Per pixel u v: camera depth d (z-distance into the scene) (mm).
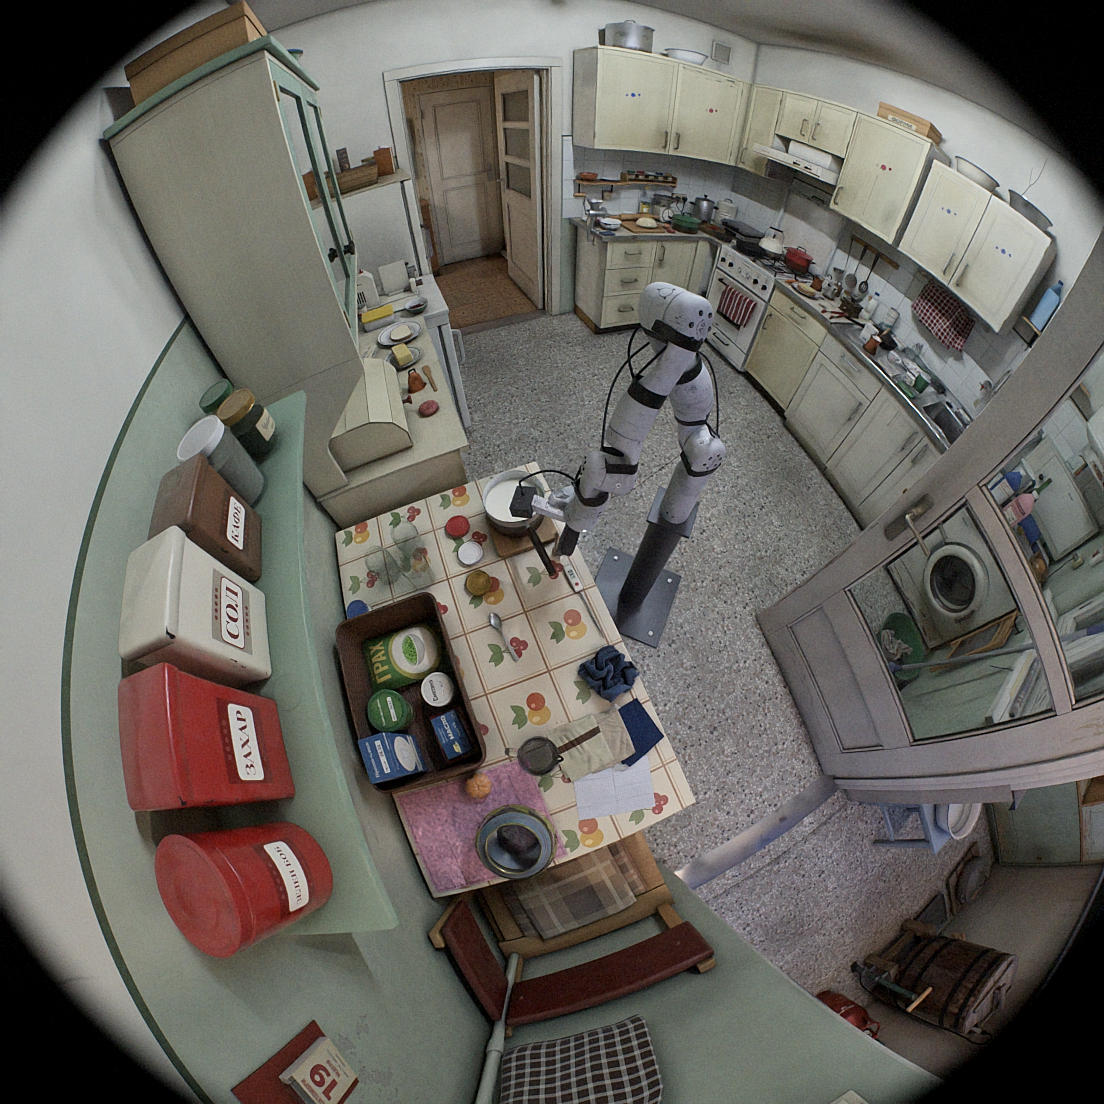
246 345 558
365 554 1053
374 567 1035
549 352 2621
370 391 1003
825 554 1890
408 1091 153
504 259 3502
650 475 2108
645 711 863
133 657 211
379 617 867
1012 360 882
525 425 2275
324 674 745
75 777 120
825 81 742
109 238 176
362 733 729
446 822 744
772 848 1240
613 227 1946
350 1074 123
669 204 2026
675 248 2131
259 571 419
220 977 126
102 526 245
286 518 463
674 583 1808
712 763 1445
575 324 2808
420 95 1700
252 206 345
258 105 193
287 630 393
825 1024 187
